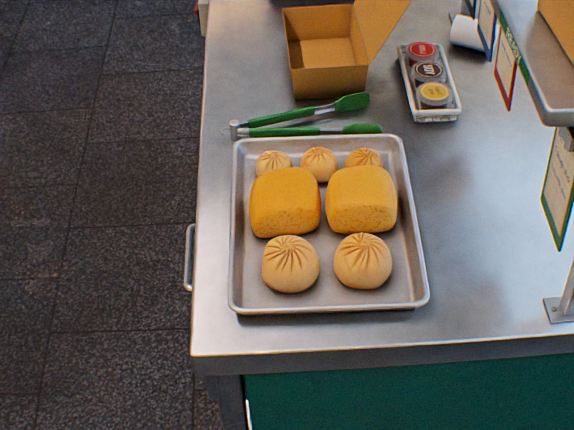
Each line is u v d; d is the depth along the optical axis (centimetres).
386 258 118.9
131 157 282.3
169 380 218.7
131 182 273.5
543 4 101.1
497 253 124.6
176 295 239.3
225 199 134.5
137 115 298.4
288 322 116.8
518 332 114.1
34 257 251.0
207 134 146.1
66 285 242.8
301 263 117.6
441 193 134.1
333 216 125.0
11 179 276.5
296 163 139.6
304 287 119.0
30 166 280.9
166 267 246.9
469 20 159.6
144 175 275.7
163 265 247.5
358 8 158.8
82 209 265.2
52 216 263.3
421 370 118.2
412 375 118.9
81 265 248.3
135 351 225.6
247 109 150.7
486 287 120.1
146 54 325.8
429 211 131.3
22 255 251.7
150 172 276.6
